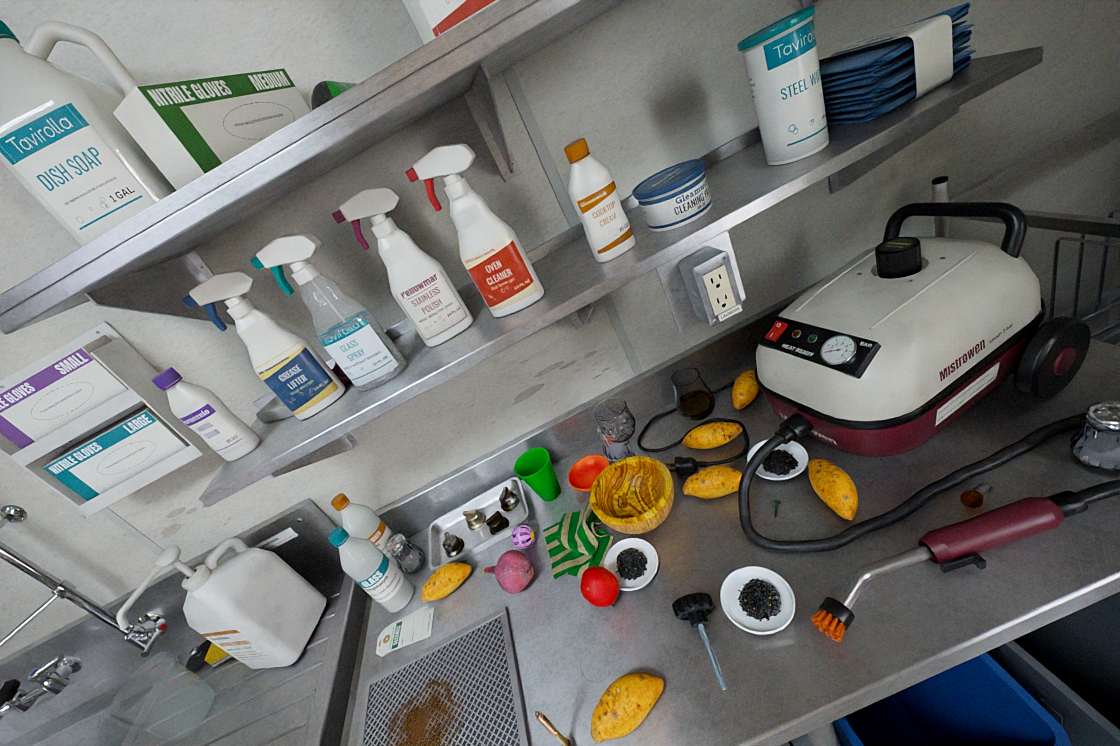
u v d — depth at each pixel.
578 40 0.772
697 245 0.663
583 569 0.827
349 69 0.739
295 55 0.720
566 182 0.865
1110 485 0.553
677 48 0.801
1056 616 0.523
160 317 0.851
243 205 0.613
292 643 0.961
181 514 1.034
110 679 1.174
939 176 0.982
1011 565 0.557
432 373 0.682
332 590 1.108
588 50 0.781
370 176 0.809
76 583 1.067
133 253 0.552
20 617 1.082
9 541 0.994
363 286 0.886
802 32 0.613
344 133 0.535
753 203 0.649
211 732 0.925
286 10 0.696
